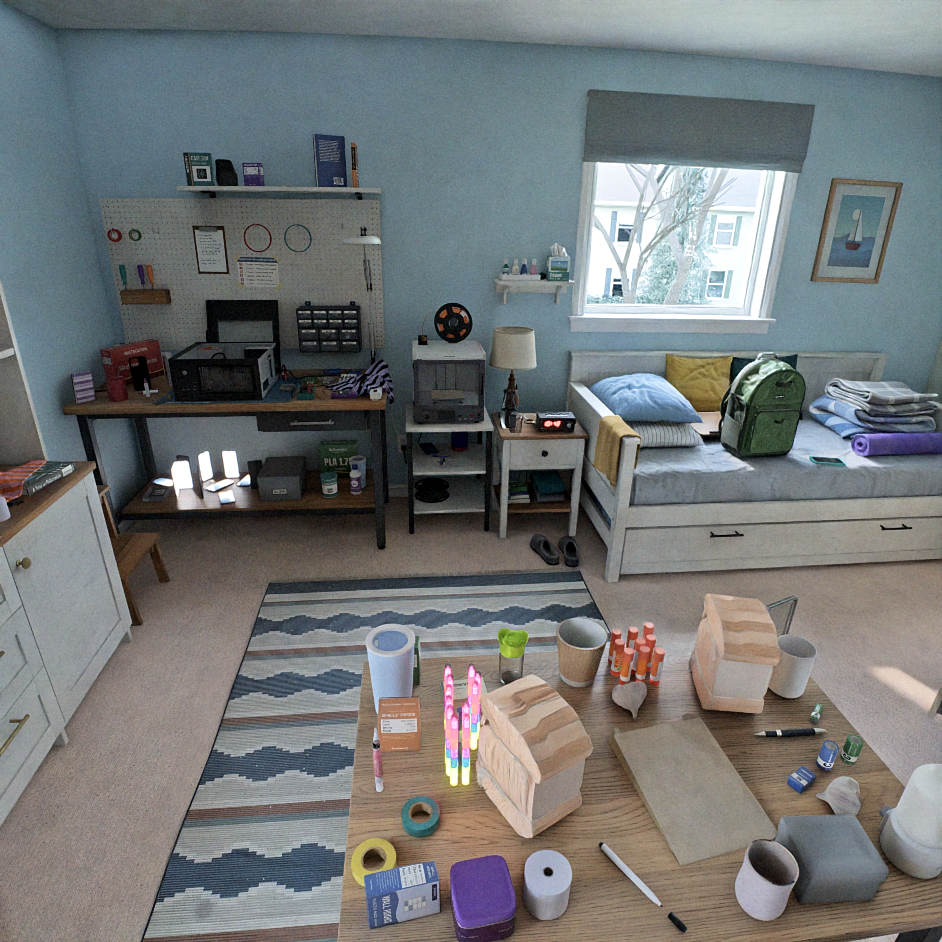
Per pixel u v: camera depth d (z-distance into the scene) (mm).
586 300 3498
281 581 2856
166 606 2649
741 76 3000
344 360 3383
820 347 3649
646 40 2749
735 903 818
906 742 2011
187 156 2783
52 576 1880
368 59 2810
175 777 1837
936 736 2034
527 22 2549
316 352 3178
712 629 1133
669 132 3033
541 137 3026
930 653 2444
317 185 2888
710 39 2689
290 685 2217
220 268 3088
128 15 2468
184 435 3458
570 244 3255
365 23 2601
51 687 1838
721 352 3531
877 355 3618
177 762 1889
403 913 781
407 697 1045
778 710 1157
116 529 2968
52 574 1881
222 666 2307
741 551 2930
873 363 3677
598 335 3477
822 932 780
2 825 1658
